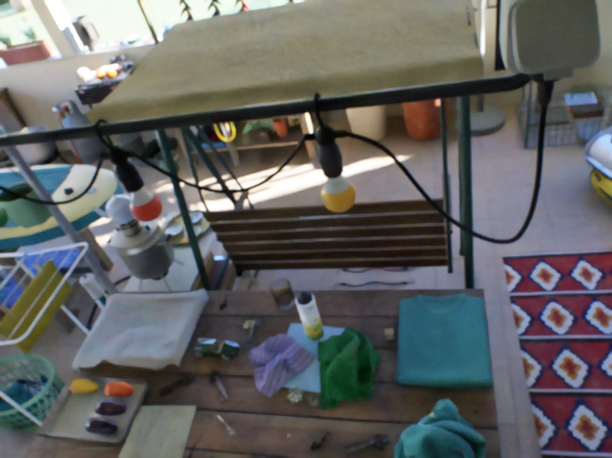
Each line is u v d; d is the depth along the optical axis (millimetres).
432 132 3773
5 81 4680
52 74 4533
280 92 1490
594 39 367
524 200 3101
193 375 1731
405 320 1662
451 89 506
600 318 2375
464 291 1746
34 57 4461
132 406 1686
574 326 2374
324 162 588
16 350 3092
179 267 2414
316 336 1706
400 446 1344
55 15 4145
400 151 3797
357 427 1462
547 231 2868
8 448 2565
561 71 372
